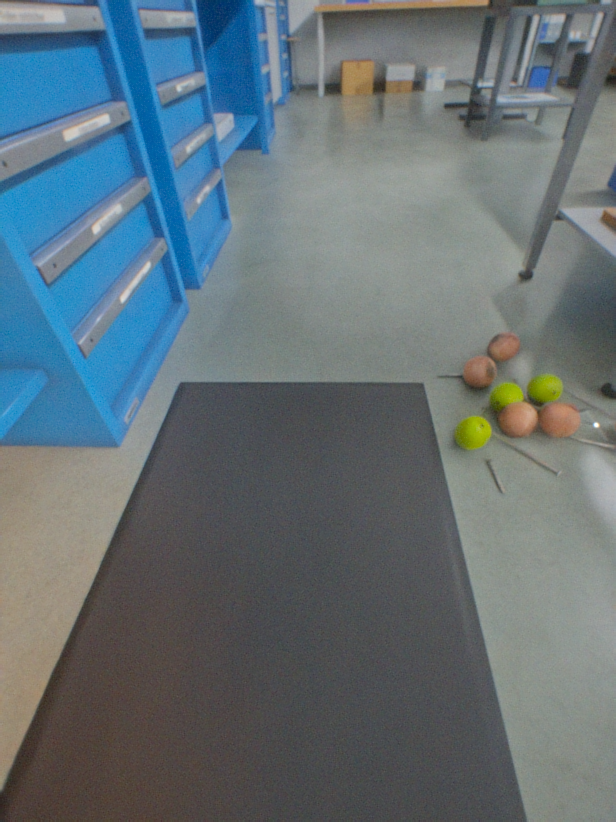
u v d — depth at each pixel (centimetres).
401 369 102.4
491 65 505.9
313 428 87.7
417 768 47.5
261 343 112.4
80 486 78.8
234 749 49.2
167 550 68.1
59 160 70.3
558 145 271.3
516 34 294.4
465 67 508.1
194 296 133.0
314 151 277.6
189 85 123.9
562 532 69.1
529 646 56.8
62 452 85.2
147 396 97.5
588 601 60.9
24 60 62.2
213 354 109.2
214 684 54.1
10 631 60.0
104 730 50.8
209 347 111.7
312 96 483.7
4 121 58.6
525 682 53.7
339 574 64.4
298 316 122.2
